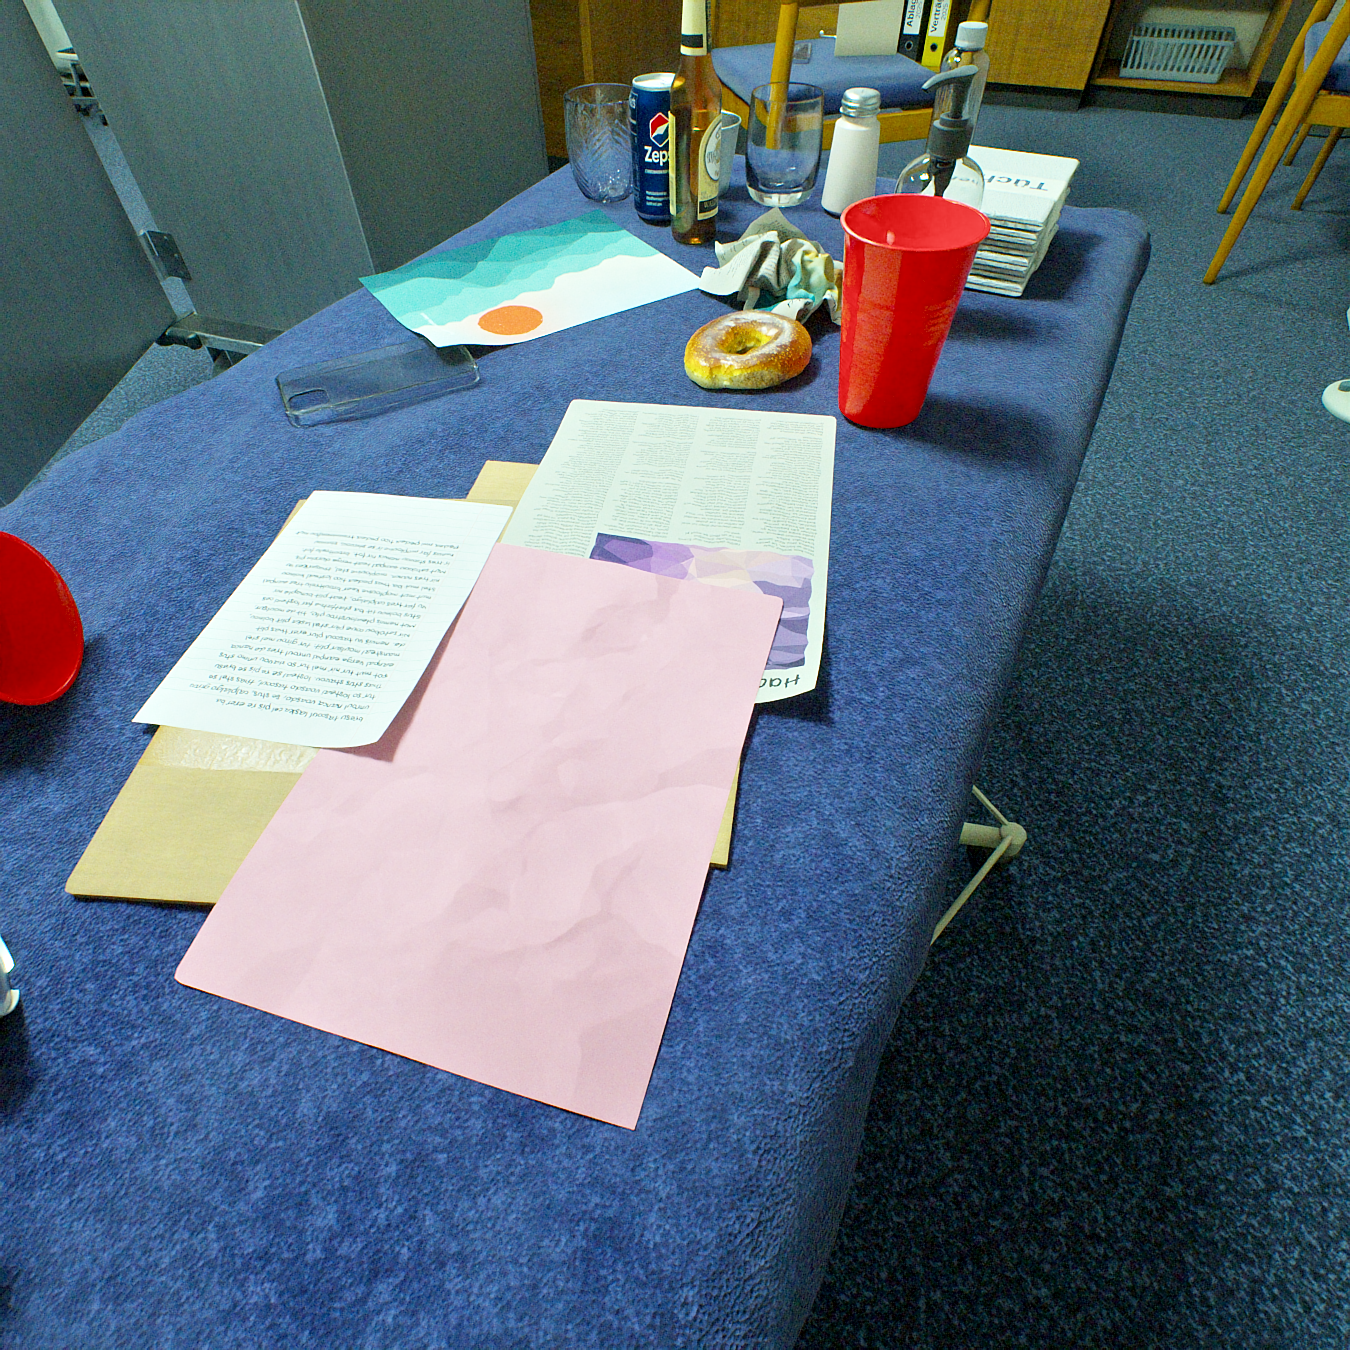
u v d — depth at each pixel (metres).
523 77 1.725
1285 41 3.075
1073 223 0.858
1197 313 2.069
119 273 1.517
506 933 0.354
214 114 1.352
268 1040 0.331
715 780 0.404
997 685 0.470
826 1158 0.315
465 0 1.500
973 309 0.735
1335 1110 0.877
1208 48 3.165
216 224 1.515
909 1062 0.919
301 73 1.247
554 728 0.424
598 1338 0.265
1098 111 3.175
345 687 0.446
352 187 1.362
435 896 0.364
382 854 0.378
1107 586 1.420
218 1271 0.281
